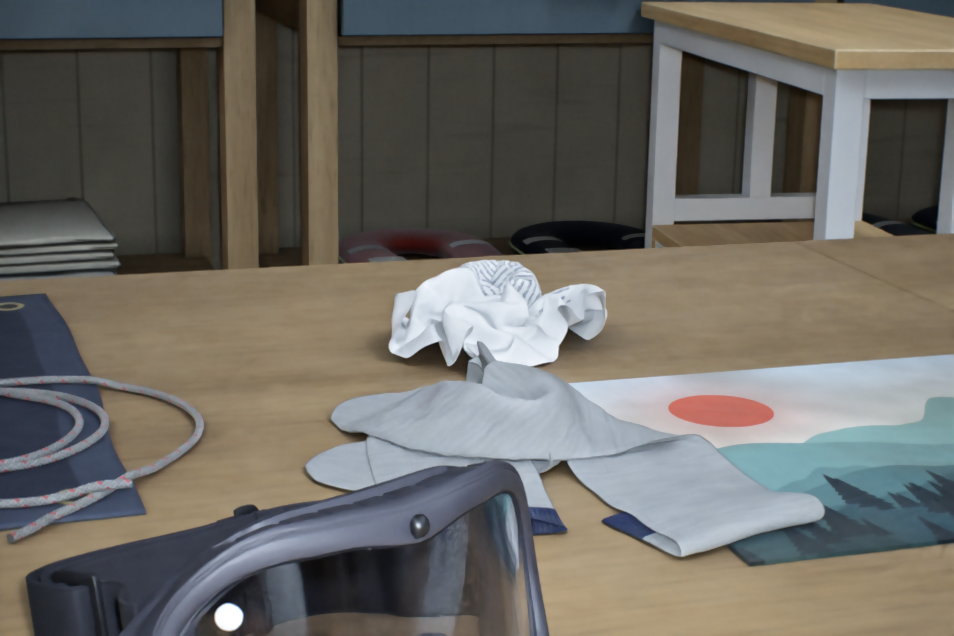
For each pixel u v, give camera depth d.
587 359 1.063
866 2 2.835
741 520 0.763
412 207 3.324
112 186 3.135
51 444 0.866
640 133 3.433
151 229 3.177
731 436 0.912
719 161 3.504
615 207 3.458
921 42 2.061
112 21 2.468
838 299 1.233
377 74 3.235
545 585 0.718
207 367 1.030
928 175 3.666
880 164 3.622
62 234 2.663
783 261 1.356
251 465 0.858
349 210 3.287
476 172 3.347
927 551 0.762
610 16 2.702
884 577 0.733
